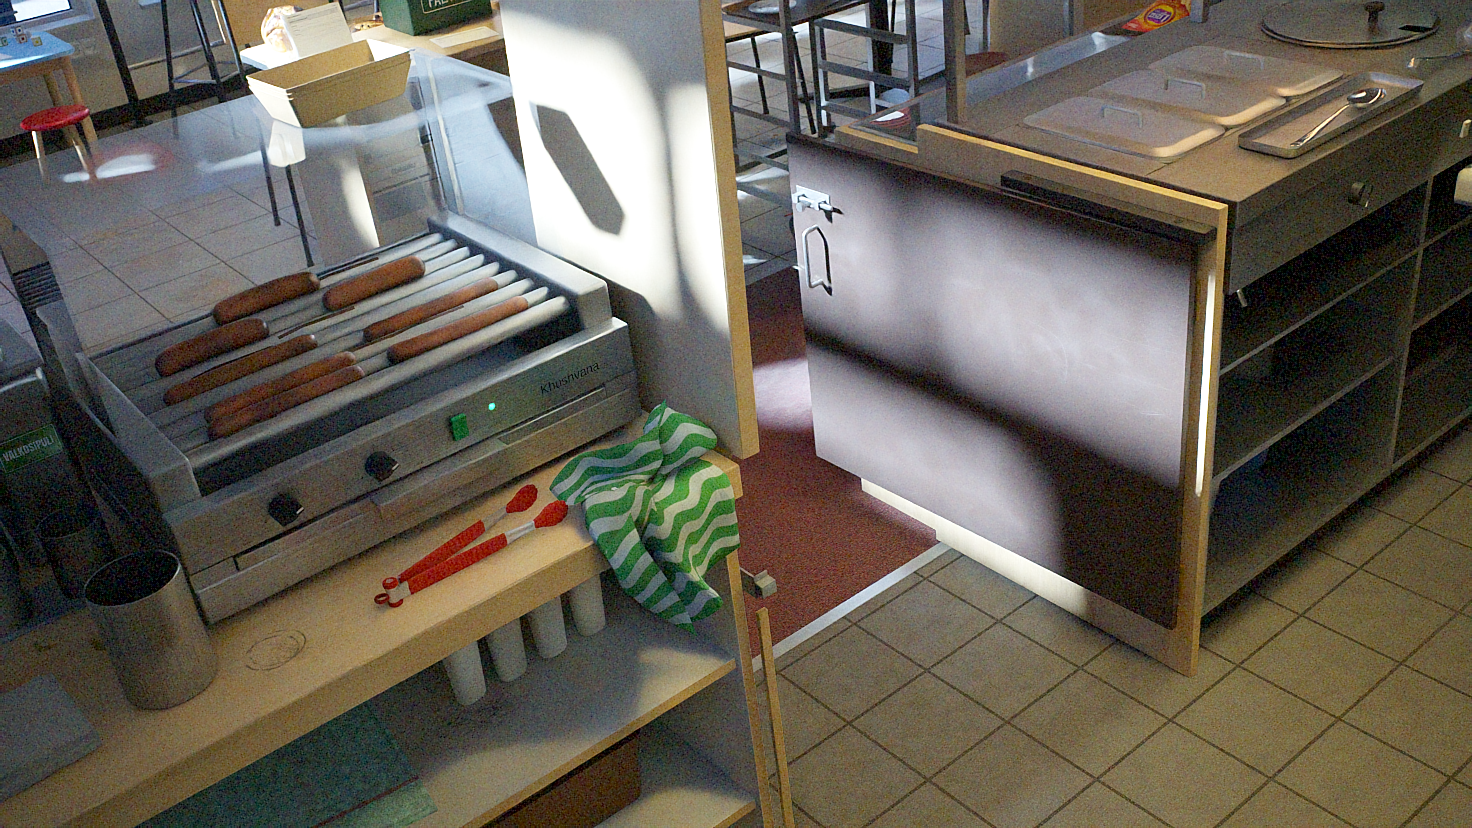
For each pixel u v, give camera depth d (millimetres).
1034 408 2594
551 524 1603
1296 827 2291
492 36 3535
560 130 1732
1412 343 3260
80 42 6156
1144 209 2248
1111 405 2447
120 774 1331
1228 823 2313
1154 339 2315
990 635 2773
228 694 1415
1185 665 2605
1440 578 2775
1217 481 2509
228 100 6540
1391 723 2462
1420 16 2791
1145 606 2585
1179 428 2352
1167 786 2394
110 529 1705
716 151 1501
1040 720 2560
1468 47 2631
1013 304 2527
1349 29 2769
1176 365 2302
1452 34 2717
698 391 1701
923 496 2953
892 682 2688
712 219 1545
